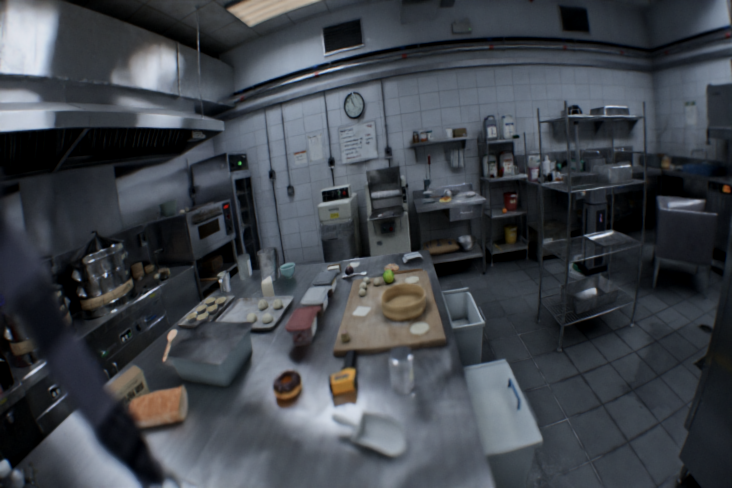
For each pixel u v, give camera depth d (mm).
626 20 2980
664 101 2883
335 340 1085
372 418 657
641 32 2955
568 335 1921
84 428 561
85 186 1814
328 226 3648
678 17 2155
